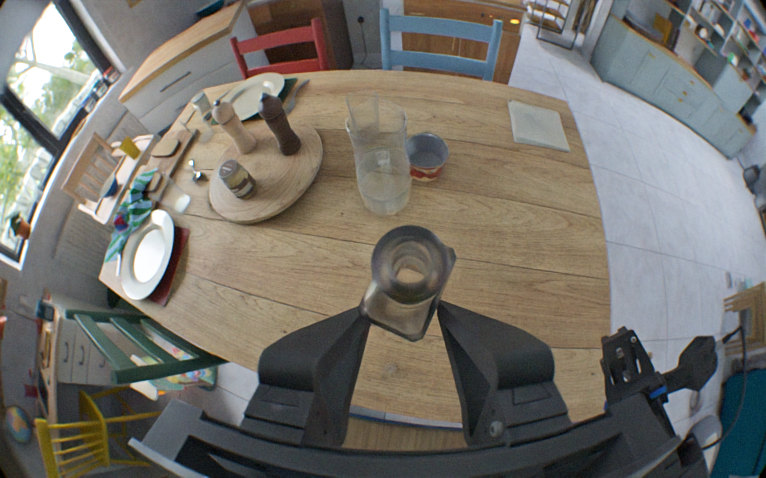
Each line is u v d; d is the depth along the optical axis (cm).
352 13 158.1
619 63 150.9
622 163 140.1
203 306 47.9
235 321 46.2
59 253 70.3
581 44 218.8
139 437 90.1
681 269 102.7
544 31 228.2
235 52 77.3
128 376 29.5
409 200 53.3
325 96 70.2
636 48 124.9
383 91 68.6
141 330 118.0
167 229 54.2
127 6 68.0
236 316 46.6
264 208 51.7
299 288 48.0
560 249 46.0
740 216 101.2
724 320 75.1
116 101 97.8
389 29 71.4
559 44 208.9
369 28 170.0
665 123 158.4
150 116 98.6
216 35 81.3
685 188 126.0
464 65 76.3
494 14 108.2
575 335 39.1
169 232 53.6
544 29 231.3
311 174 53.9
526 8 97.0
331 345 7.9
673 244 110.7
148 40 101.7
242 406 103.4
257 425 5.3
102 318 45.2
